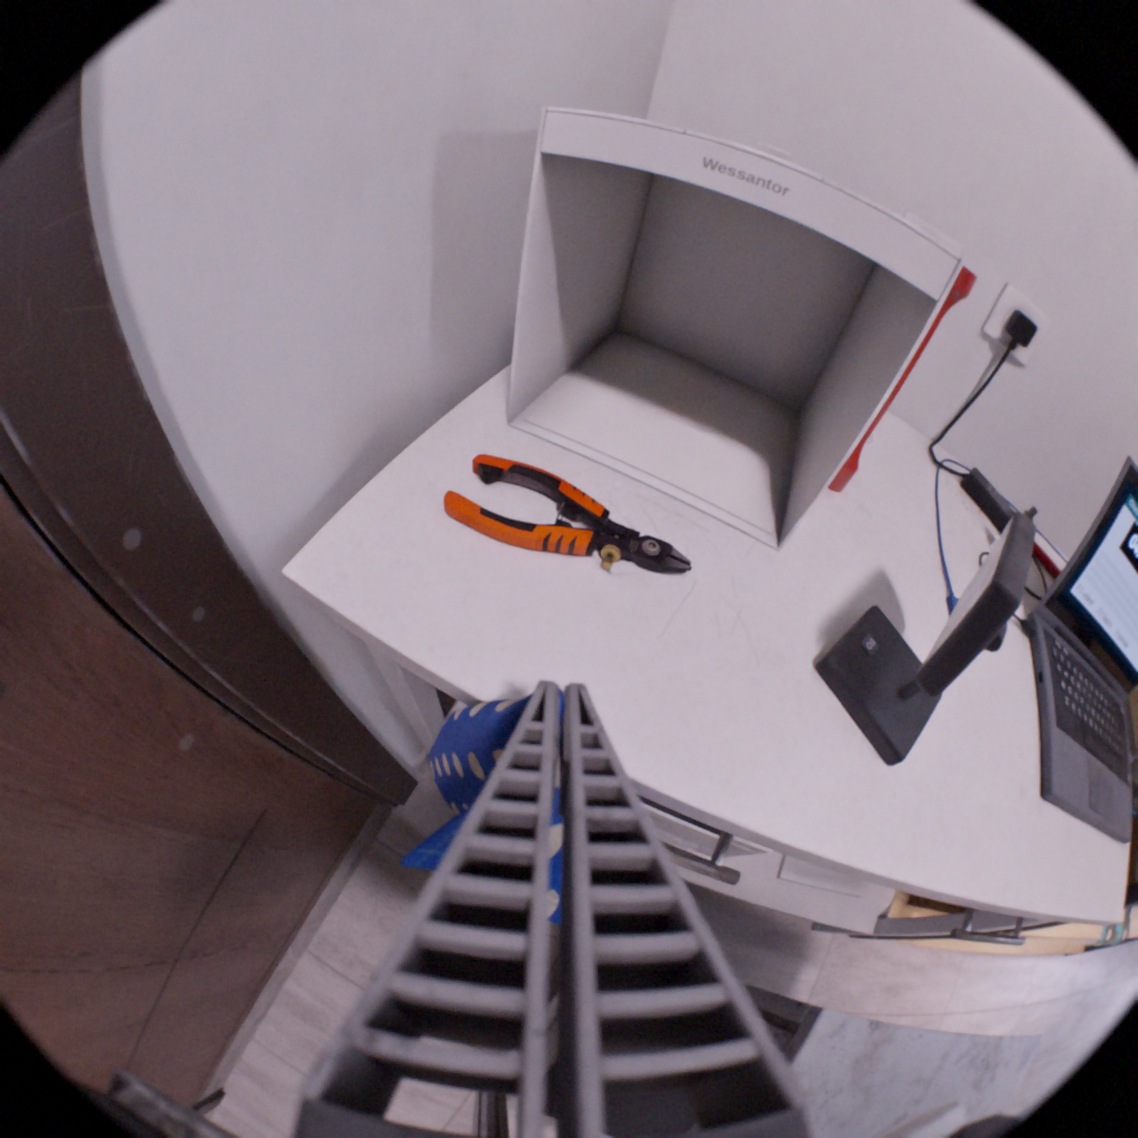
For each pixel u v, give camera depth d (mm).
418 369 324
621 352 440
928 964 654
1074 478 377
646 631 265
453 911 51
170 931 228
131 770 185
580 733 89
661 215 349
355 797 595
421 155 188
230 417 188
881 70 177
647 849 59
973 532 399
